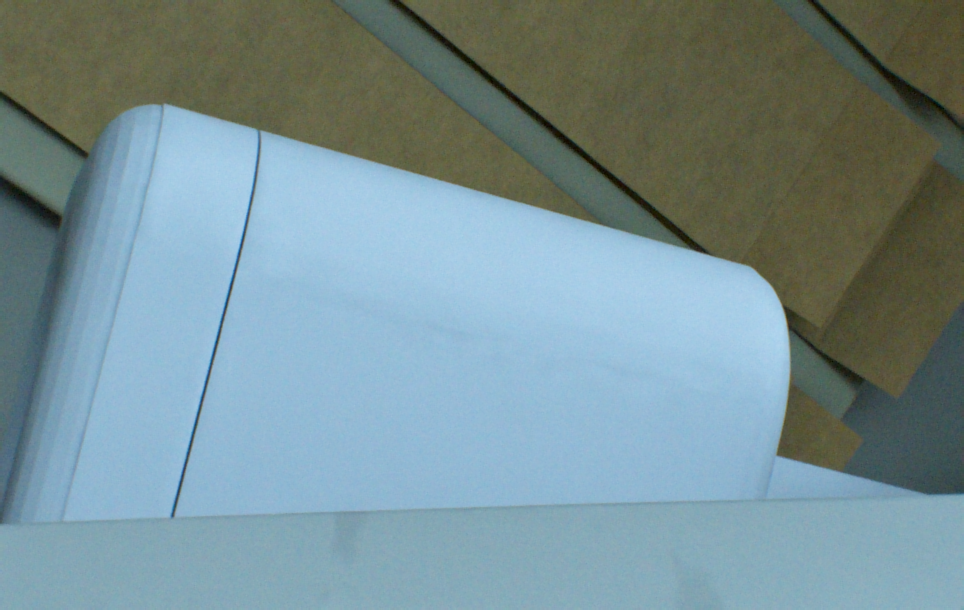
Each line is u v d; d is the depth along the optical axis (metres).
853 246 0.440
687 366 0.121
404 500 0.117
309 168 0.119
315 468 0.116
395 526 0.065
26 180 0.369
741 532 0.064
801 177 0.440
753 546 0.062
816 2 0.432
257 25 0.378
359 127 0.392
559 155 0.416
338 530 0.065
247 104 0.381
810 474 0.140
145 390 0.114
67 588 0.061
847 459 0.453
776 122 0.434
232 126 0.121
